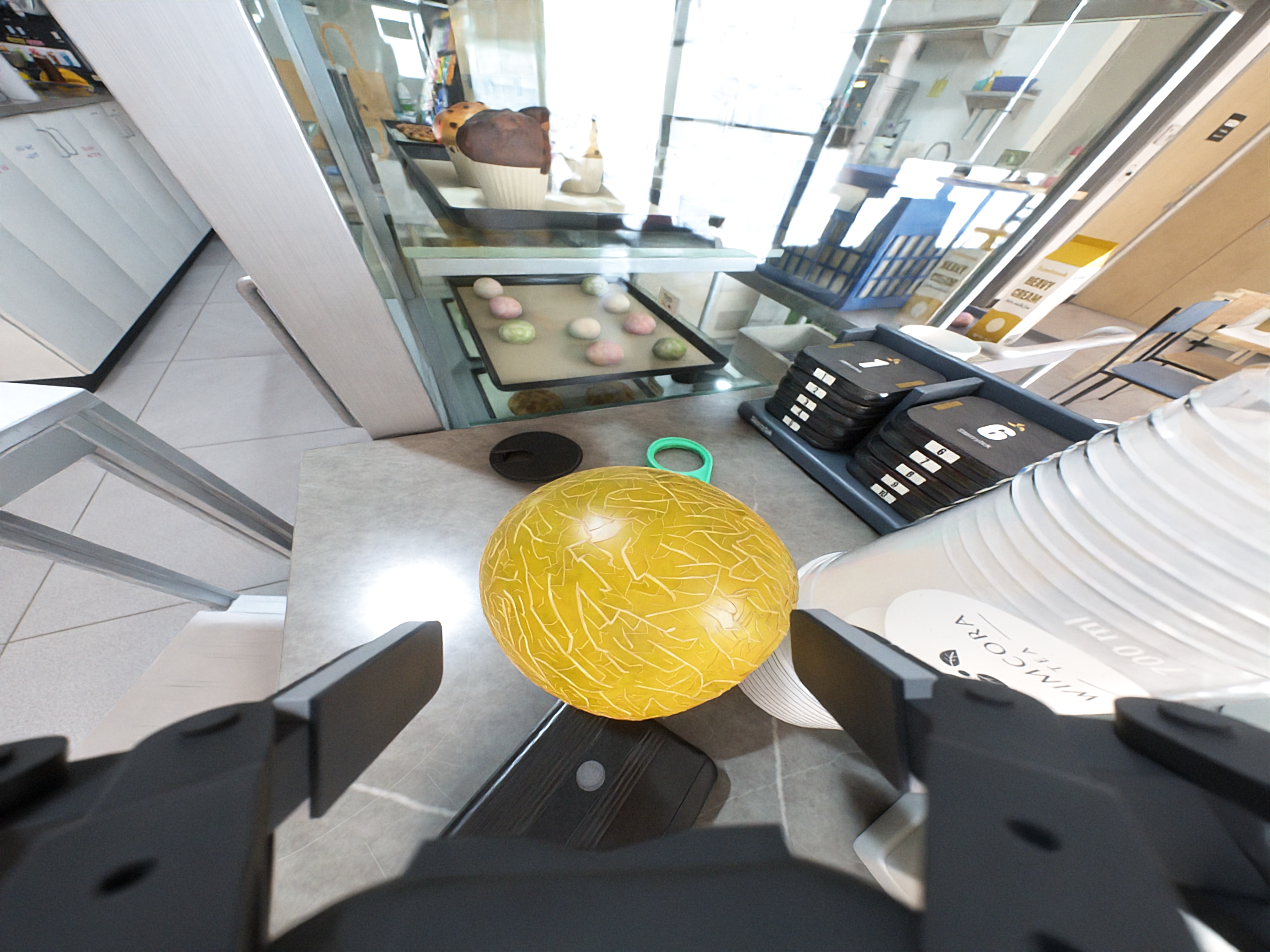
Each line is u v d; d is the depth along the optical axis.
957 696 0.052
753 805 0.189
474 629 0.237
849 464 0.354
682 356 0.536
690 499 0.162
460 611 0.244
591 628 0.134
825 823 0.187
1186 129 2.620
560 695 0.154
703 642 0.138
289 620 0.230
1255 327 1.450
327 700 0.058
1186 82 2.399
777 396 0.402
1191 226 3.332
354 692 0.063
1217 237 3.242
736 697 0.224
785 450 0.385
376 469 0.325
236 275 2.533
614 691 0.142
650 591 0.135
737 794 0.192
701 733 0.209
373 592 0.248
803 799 0.193
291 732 0.053
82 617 0.963
